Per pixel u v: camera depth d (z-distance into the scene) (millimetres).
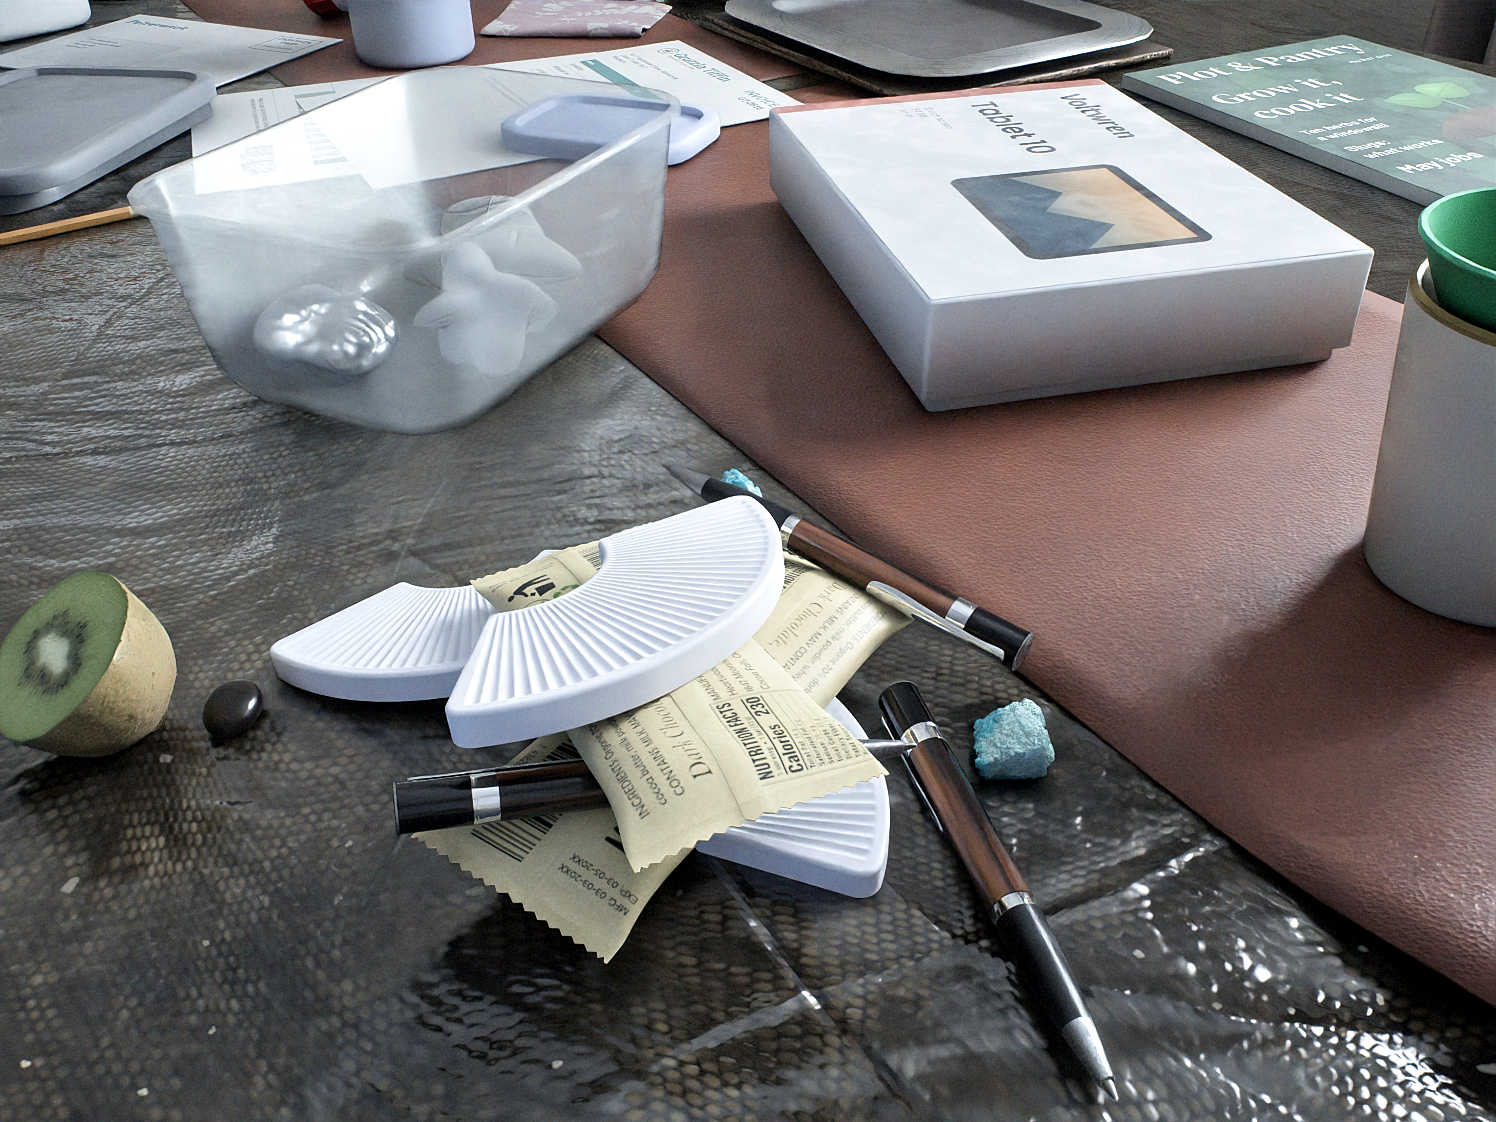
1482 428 390
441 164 815
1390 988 320
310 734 401
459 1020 318
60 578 470
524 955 333
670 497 506
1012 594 450
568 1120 296
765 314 635
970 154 658
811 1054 308
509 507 503
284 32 1093
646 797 302
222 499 511
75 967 331
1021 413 552
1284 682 410
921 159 653
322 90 955
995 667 420
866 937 335
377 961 332
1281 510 488
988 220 586
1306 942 331
